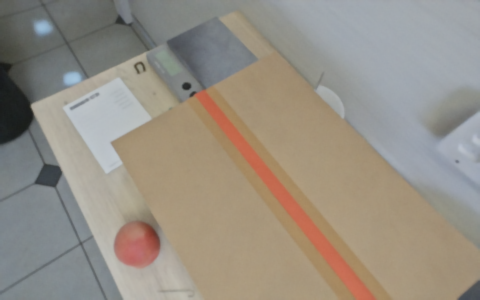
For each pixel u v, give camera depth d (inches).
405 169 27.36
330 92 28.15
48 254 58.01
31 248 58.46
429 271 15.34
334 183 17.26
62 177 64.81
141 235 22.02
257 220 16.24
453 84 20.24
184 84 30.27
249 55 31.49
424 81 21.75
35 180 64.44
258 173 17.35
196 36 32.50
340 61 27.48
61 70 77.39
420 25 20.11
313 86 32.44
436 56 20.24
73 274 56.57
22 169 65.43
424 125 23.51
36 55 79.40
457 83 20.01
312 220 16.30
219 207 16.50
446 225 16.37
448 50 19.49
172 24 60.03
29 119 68.53
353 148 18.28
